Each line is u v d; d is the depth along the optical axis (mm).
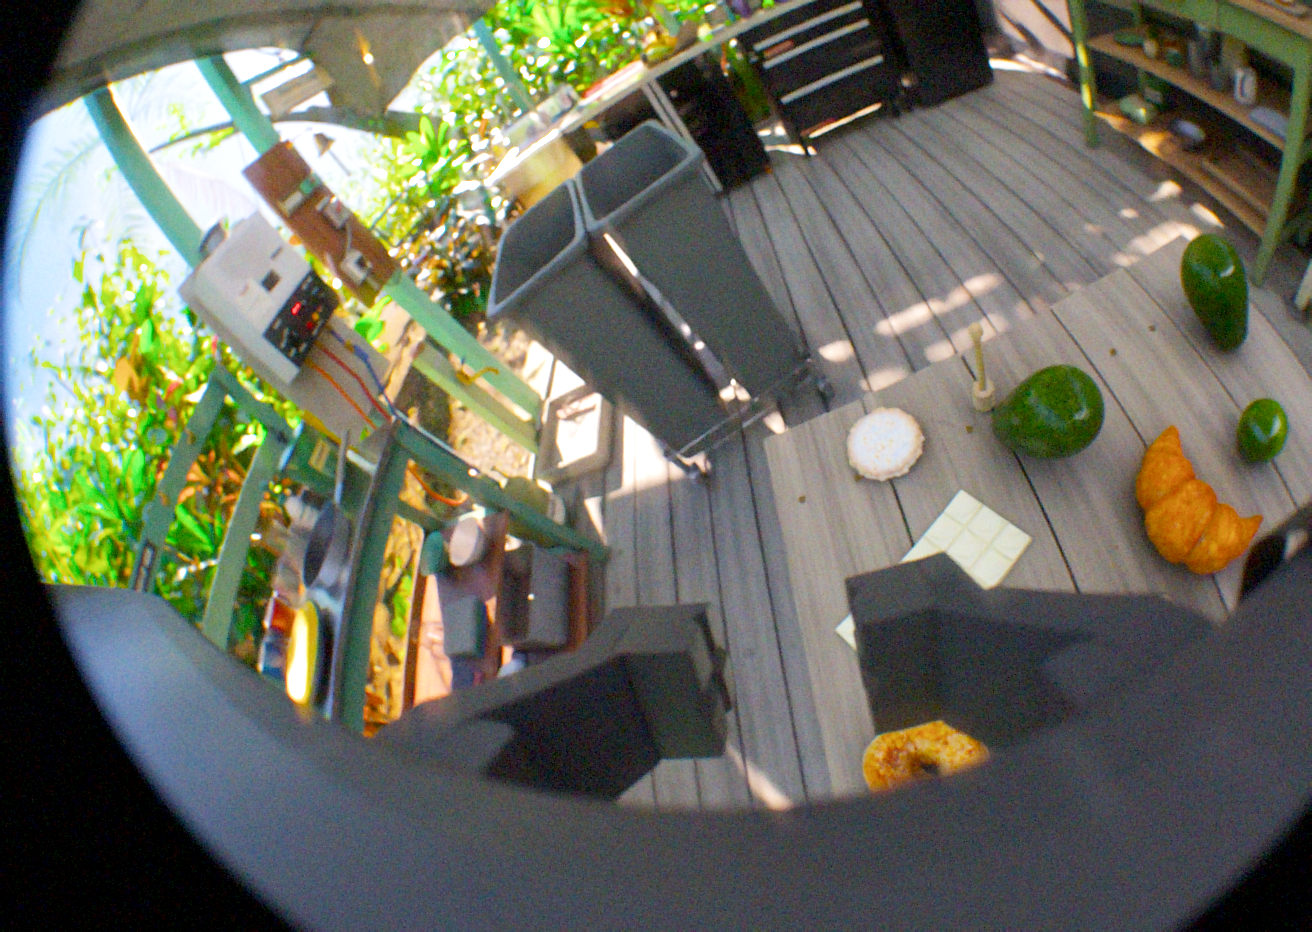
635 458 1669
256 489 673
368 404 1195
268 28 820
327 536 710
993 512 314
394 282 1507
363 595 608
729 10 1914
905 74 2222
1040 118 1797
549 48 3943
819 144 2523
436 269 4009
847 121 2568
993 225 1547
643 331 1059
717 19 1991
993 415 341
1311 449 162
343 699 430
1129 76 1425
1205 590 180
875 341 1492
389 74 2166
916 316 1474
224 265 681
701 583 1224
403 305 1584
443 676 813
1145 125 1199
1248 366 243
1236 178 857
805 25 1917
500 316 864
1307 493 150
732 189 2629
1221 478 217
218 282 657
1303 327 647
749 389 1312
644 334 1064
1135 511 253
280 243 895
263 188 930
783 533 397
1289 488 166
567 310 940
